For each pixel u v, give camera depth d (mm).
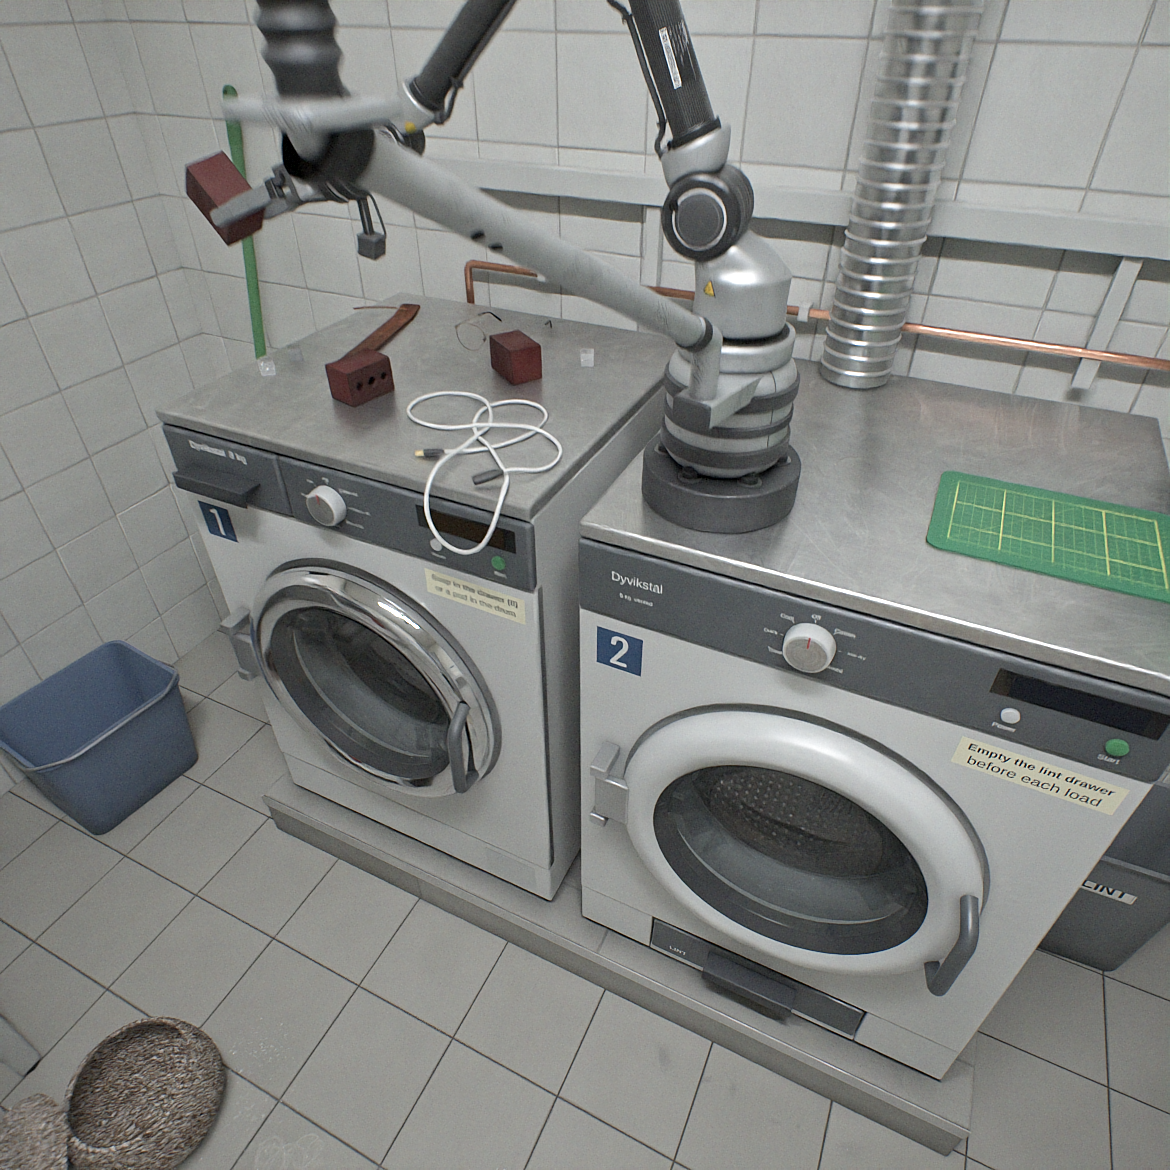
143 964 1435
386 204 1455
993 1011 1367
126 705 1820
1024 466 943
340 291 1619
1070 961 1438
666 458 864
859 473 930
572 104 1210
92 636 1827
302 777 1557
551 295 1410
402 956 1446
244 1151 1207
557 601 1025
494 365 1168
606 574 873
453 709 1087
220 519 1160
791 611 789
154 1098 1257
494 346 1147
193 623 2090
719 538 822
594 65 1165
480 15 686
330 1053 1315
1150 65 905
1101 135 958
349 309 1635
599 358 1214
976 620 716
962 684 748
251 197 839
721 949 1220
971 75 980
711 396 704
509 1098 1262
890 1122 1210
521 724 1116
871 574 772
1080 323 1077
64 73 1459
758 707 902
